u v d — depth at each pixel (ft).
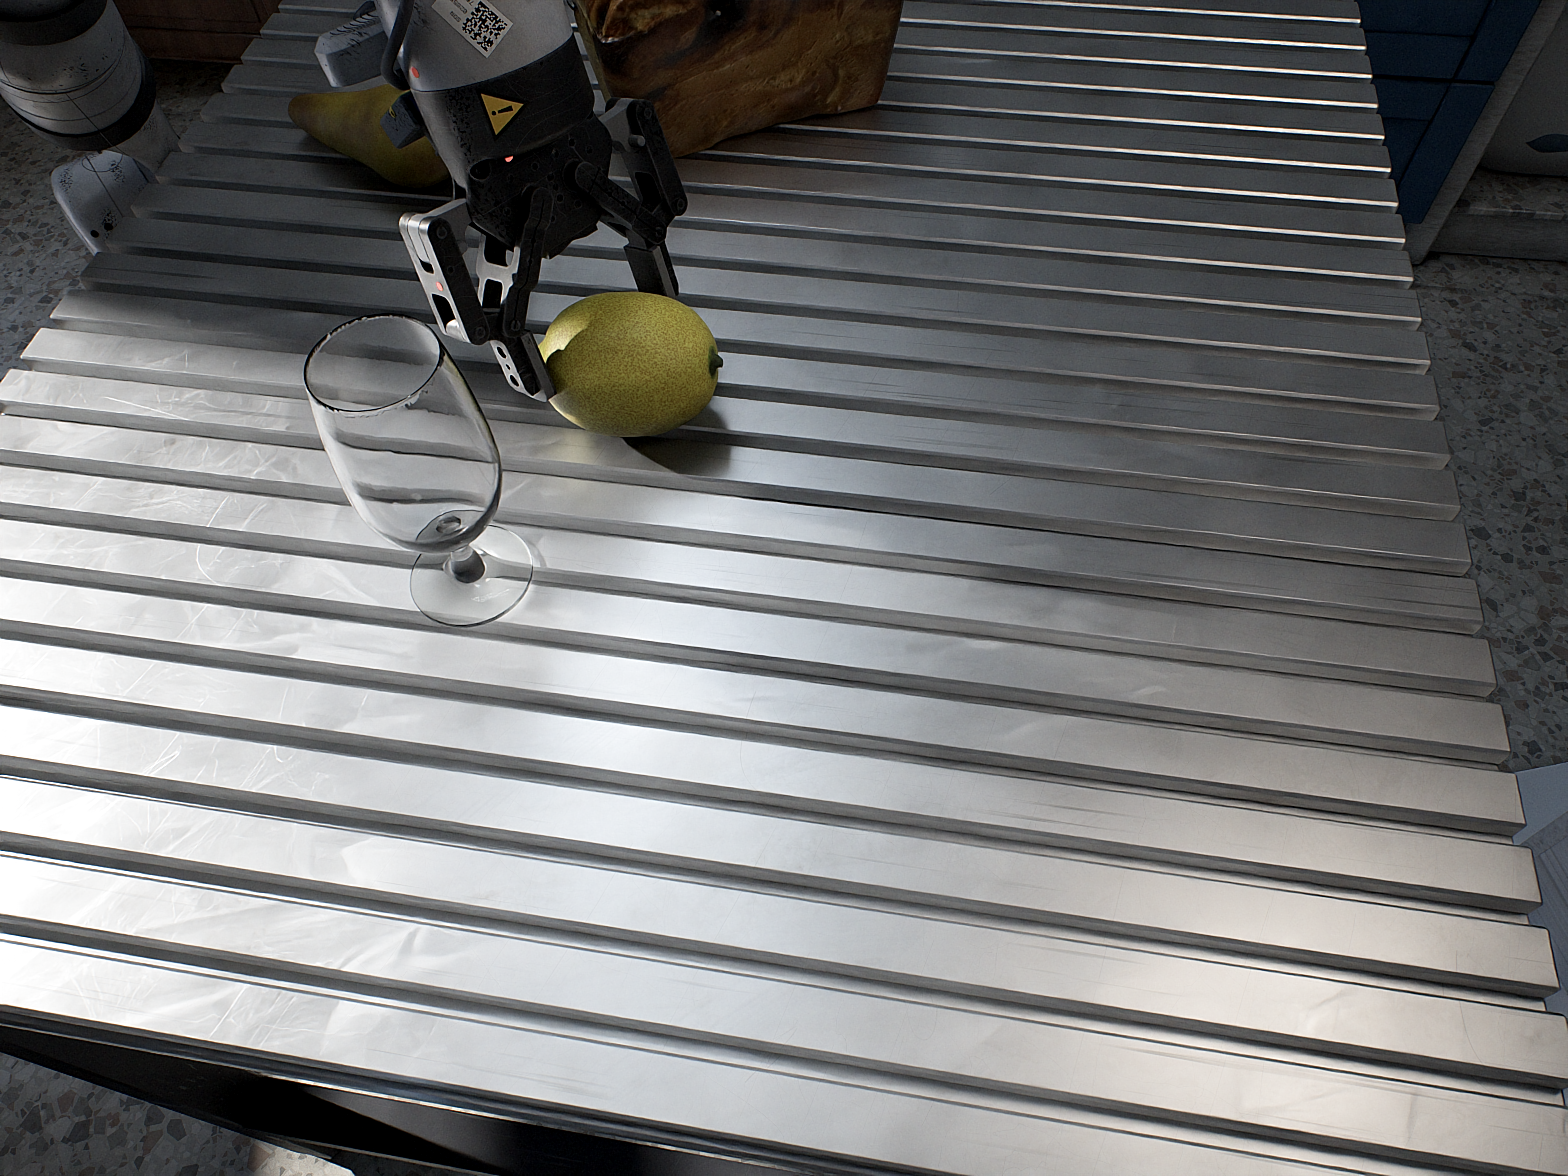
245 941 1.504
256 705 1.701
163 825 1.599
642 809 1.590
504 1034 1.429
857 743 1.661
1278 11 2.635
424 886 1.538
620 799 1.599
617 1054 1.411
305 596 1.808
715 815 1.582
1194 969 1.447
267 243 2.288
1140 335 2.072
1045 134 2.406
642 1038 1.458
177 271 2.249
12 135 6.588
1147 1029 1.446
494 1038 1.426
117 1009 1.460
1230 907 1.489
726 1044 1.451
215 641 1.766
